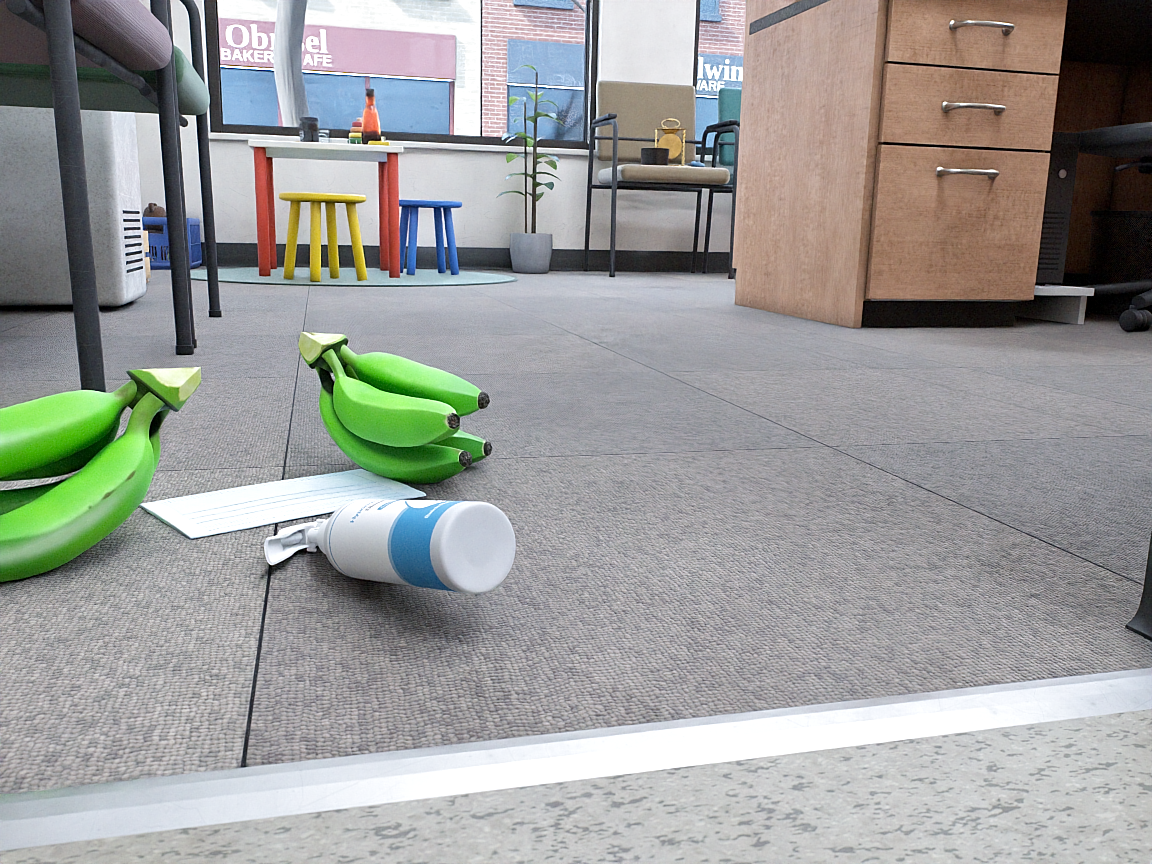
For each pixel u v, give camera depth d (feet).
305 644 1.566
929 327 7.294
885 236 6.927
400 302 8.390
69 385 3.895
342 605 1.729
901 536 2.206
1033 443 3.246
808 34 7.587
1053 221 7.782
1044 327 7.530
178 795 1.131
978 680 1.498
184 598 1.743
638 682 1.464
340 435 2.551
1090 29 8.033
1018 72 6.995
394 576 1.667
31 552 1.780
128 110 6.111
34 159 6.595
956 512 2.409
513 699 1.401
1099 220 8.944
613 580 1.885
